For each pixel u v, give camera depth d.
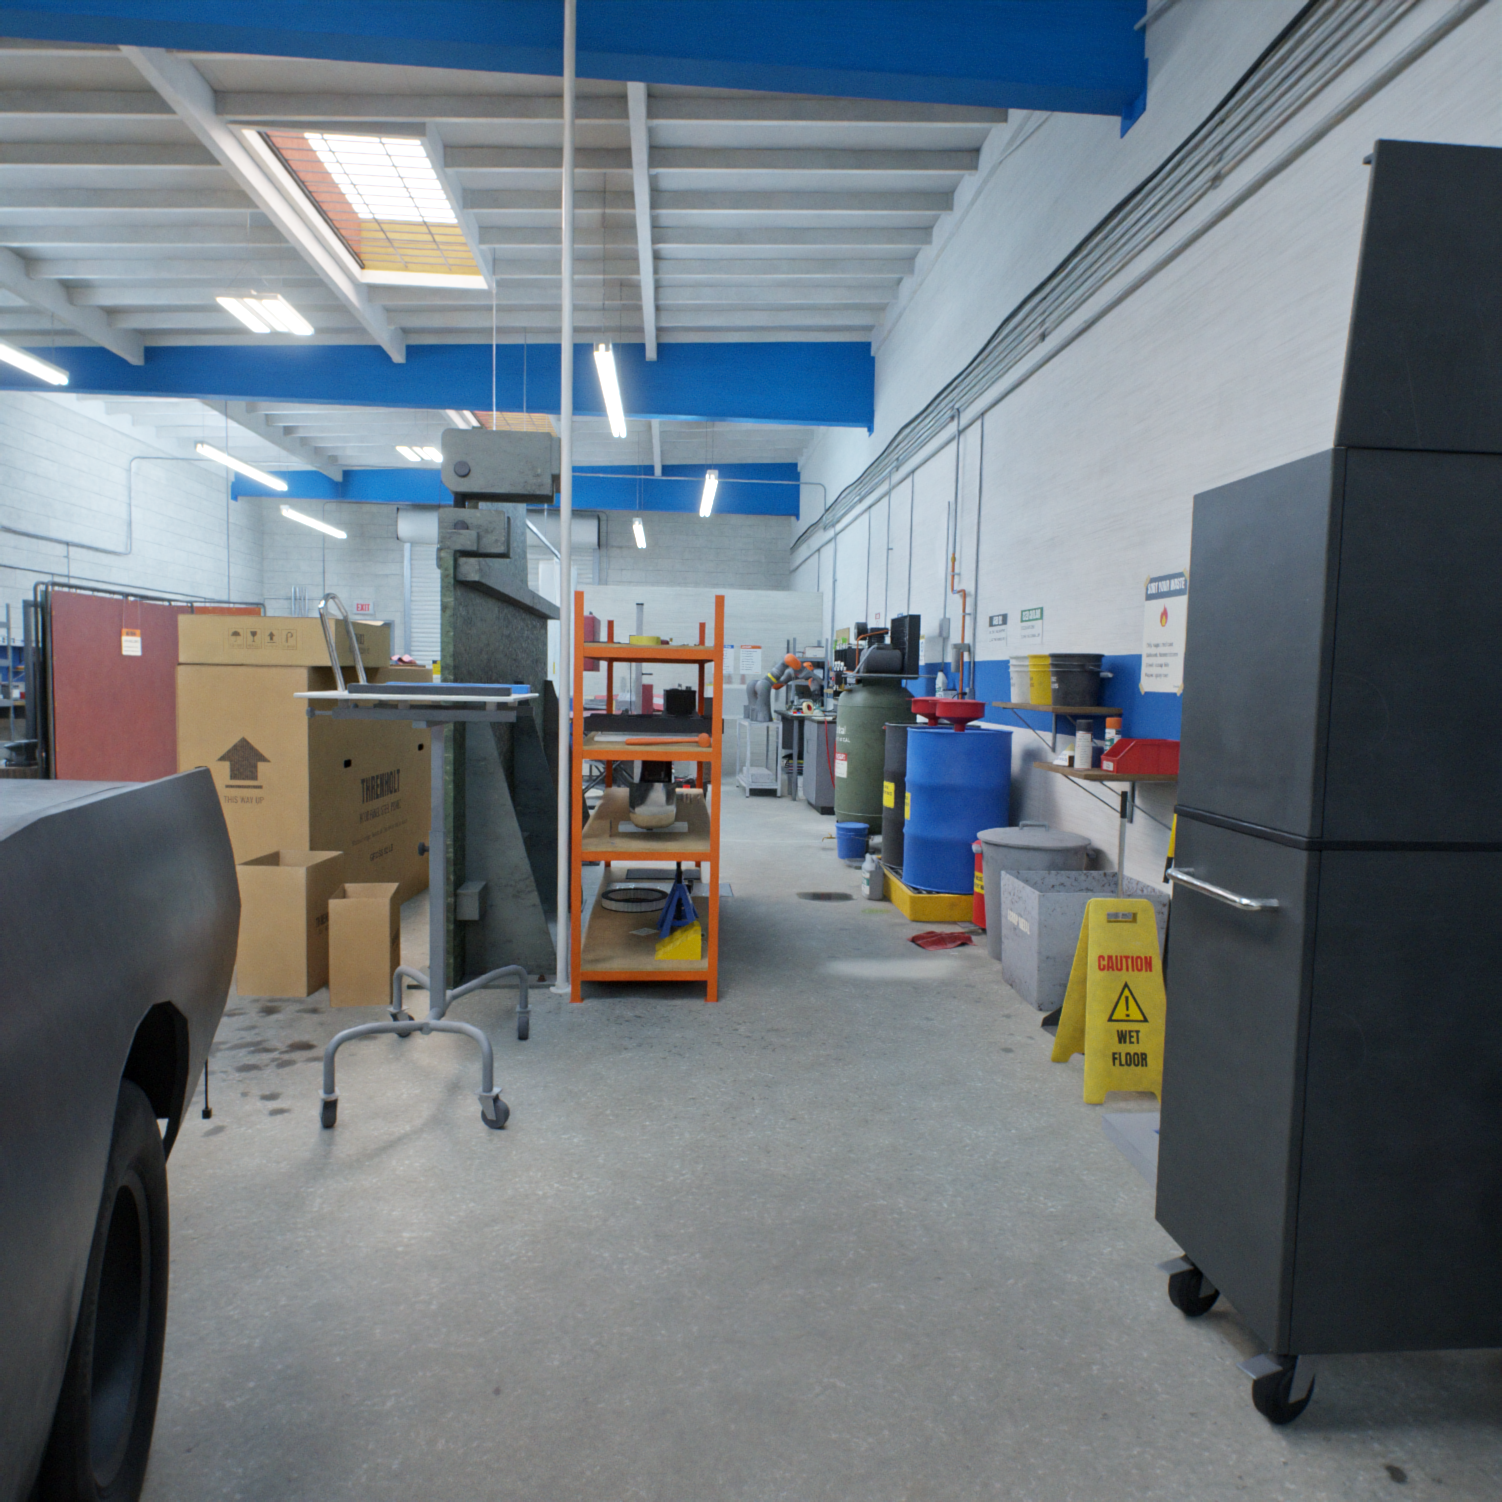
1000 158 6.344
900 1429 1.807
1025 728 5.896
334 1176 2.657
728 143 6.642
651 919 4.917
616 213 7.597
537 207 7.211
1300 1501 1.667
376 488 15.936
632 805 4.150
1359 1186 1.769
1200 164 3.886
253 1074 3.306
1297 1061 1.742
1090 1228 2.486
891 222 7.903
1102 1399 1.894
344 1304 2.125
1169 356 4.251
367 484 15.920
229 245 7.638
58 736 6.628
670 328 10.167
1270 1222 1.801
